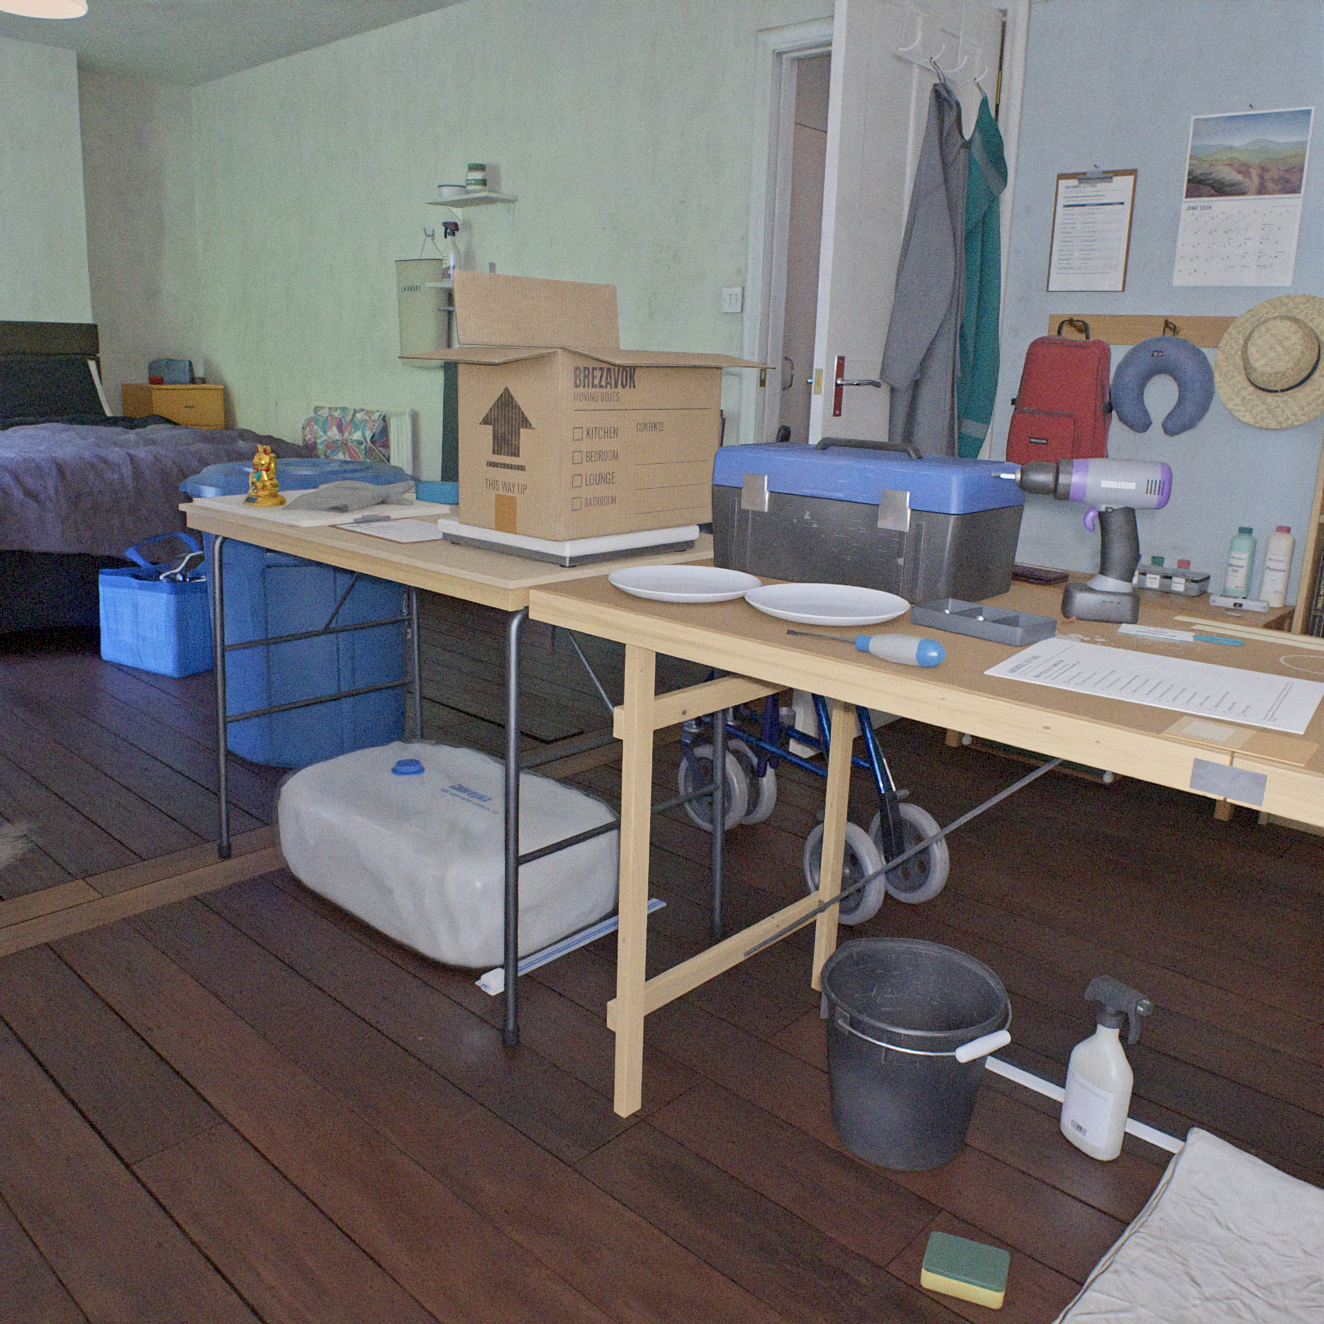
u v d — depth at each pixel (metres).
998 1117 1.623
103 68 5.804
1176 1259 1.314
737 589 1.499
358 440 5.300
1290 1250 1.319
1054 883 2.388
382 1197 1.424
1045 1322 1.261
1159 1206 1.404
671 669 3.948
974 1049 1.417
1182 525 3.045
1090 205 3.063
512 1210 1.412
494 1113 1.598
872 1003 1.658
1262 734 0.979
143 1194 1.405
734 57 3.771
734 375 3.993
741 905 2.248
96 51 5.460
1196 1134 1.450
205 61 5.653
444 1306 1.259
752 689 1.659
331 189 5.462
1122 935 2.170
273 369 6.086
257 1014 1.811
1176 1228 1.365
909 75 2.847
